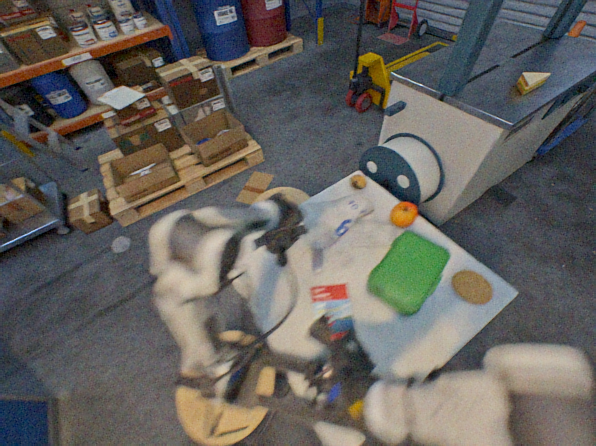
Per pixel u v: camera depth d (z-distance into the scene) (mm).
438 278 629
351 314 661
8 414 1026
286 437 1106
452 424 217
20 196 1570
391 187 1355
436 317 641
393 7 3270
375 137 2234
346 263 750
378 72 2239
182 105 1969
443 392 234
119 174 1964
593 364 1154
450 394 226
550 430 168
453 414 218
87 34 2286
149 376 1296
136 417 1199
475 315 635
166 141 2068
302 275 741
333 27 3831
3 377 1359
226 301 1489
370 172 1439
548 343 1218
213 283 298
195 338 354
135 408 1221
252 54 3172
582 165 1834
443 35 3218
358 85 2277
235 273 765
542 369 183
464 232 1607
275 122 2513
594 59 1159
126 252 1762
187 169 2030
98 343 1417
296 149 2239
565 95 1145
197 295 310
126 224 1892
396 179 1293
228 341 619
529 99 1031
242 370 494
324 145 2236
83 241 1855
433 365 582
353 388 353
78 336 1450
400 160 1206
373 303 676
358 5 4075
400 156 1194
